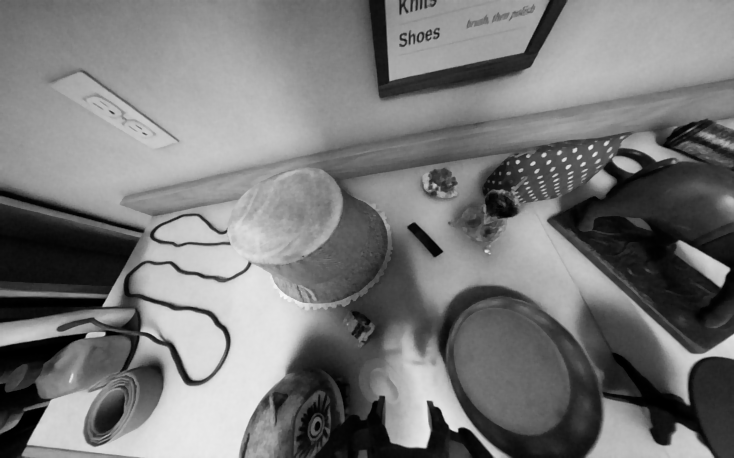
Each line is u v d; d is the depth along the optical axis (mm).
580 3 187
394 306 275
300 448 141
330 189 214
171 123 278
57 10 163
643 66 247
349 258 237
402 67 231
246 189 411
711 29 211
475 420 190
